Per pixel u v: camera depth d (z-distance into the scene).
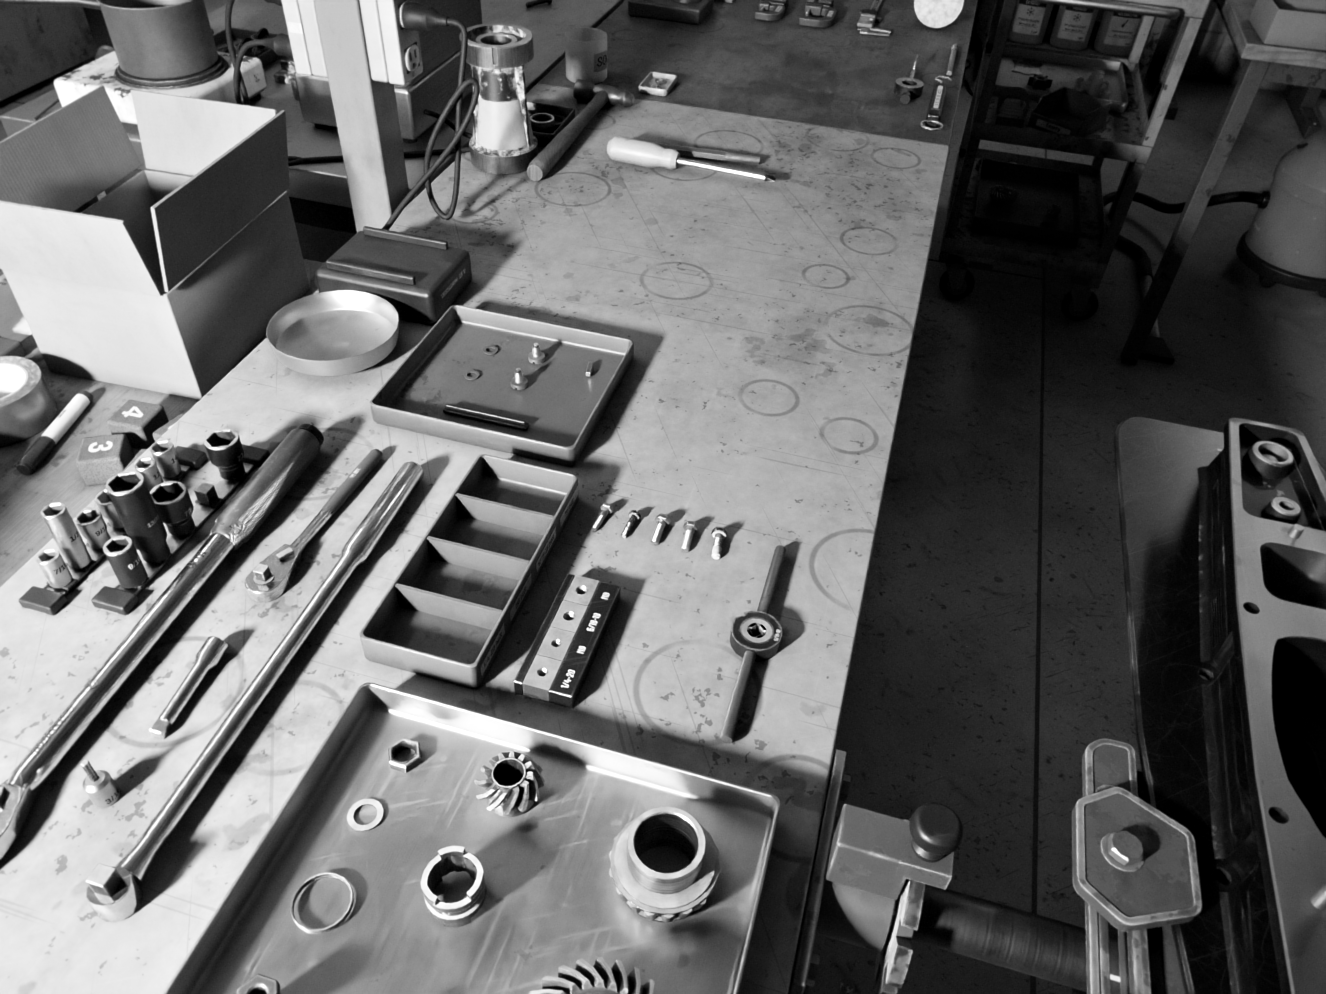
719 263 1.271
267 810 0.693
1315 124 3.929
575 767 0.723
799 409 1.052
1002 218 2.975
